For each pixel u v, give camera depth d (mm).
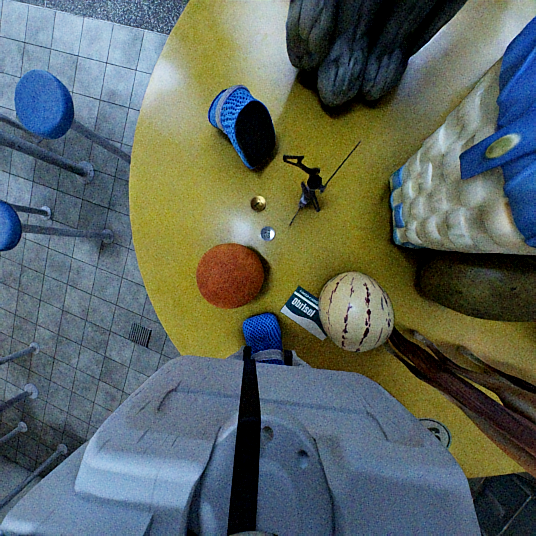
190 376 94
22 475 1360
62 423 1287
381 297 110
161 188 192
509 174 65
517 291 94
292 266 179
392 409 75
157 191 193
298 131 166
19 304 1232
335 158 163
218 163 180
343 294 121
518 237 68
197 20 169
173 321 207
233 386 87
